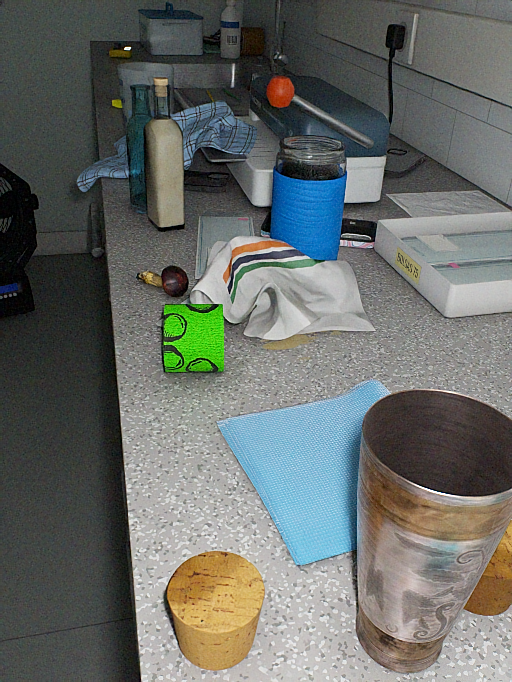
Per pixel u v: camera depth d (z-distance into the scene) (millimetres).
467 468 327
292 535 409
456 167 1136
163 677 332
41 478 1725
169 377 564
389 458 333
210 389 551
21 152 2721
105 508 1642
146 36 2294
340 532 413
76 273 2809
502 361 608
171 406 528
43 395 2042
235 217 907
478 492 324
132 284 717
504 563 356
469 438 321
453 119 1132
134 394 541
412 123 1281
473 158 1082
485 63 952
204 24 2629
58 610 1386
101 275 2802
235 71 2161
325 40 1716
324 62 1738
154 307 673
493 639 358
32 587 1433
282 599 375
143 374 567
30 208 2325
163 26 2214
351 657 345
